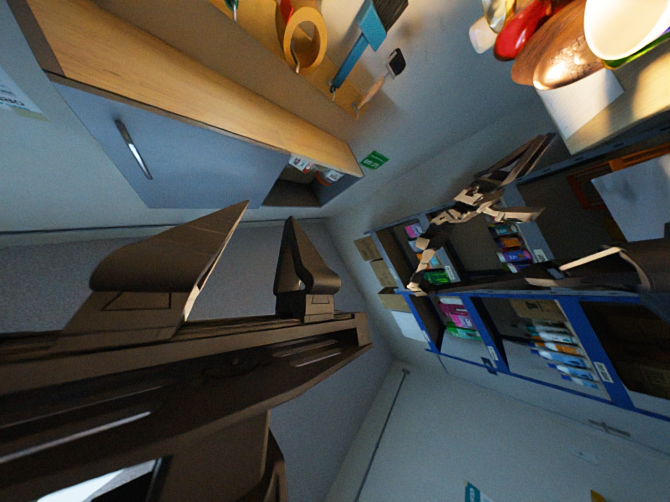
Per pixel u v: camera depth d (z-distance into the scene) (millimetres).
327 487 1292
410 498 1139
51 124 374
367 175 1206
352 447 1523
